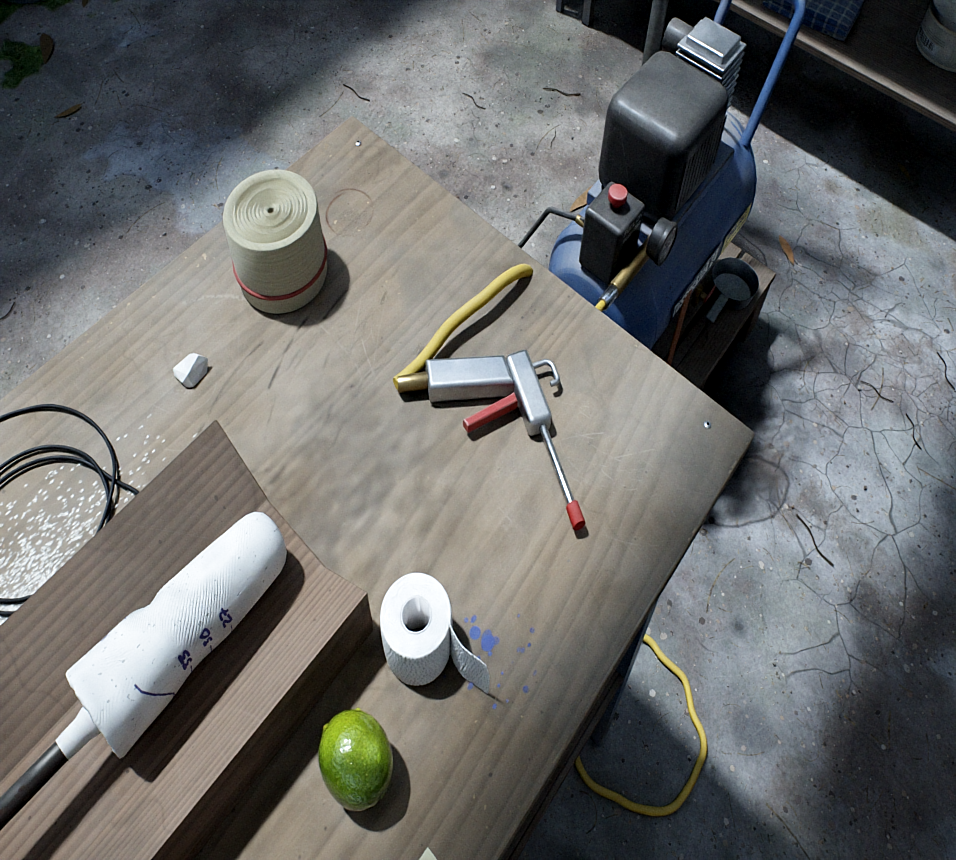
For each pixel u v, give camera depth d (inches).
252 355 32.93
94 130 90.67
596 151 90.25
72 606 25.21
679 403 32.04
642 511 29.47
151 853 21.14
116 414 31.29
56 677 24.72
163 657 23.04
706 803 54.82
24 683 24.29
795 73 98.57
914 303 79.14
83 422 31.07
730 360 75.01
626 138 50.78
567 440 31.03
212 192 85.68
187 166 87.77
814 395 73.06
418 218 37.29
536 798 24.56
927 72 81.08
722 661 60.01
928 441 70.65
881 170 89.44
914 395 73.25
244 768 23.26
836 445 70.27
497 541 28.73
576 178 87.83
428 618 26.02
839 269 81.39
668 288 55.20
